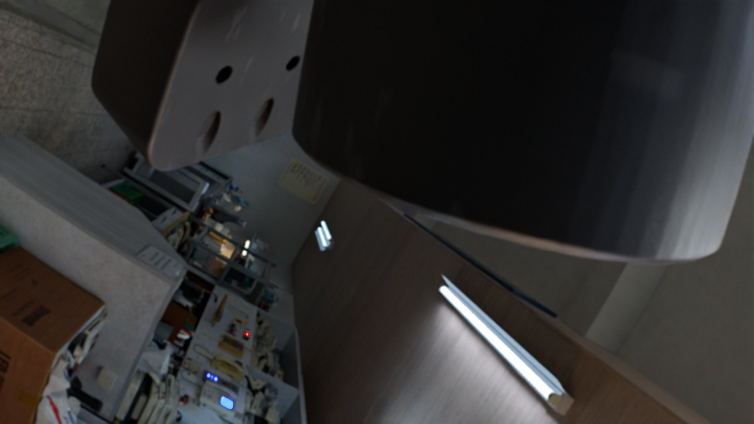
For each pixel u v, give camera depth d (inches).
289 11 3.93
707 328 72.36
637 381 56.33
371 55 2.01
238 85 4.14
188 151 4.24
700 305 76.15
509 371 72.54
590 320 87.48
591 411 53.82
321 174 323.78
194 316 153.02
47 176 82.35
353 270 182.19
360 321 145.64
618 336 88.03
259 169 317.26
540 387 60.06
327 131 2.26
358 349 134.77
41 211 72.31
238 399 114.81
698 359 70.91
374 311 139.69
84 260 74.60
